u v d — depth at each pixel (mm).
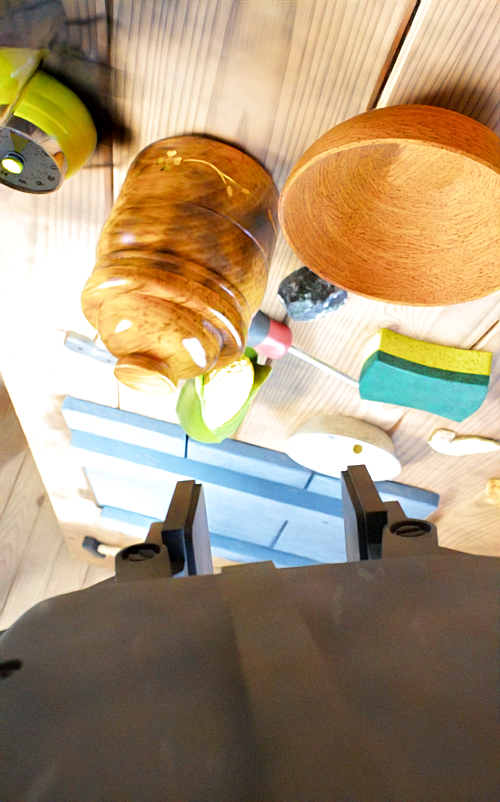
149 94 383
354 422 682
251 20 328
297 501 853
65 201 486
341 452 764
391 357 524
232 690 97
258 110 375
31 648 118
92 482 1070
